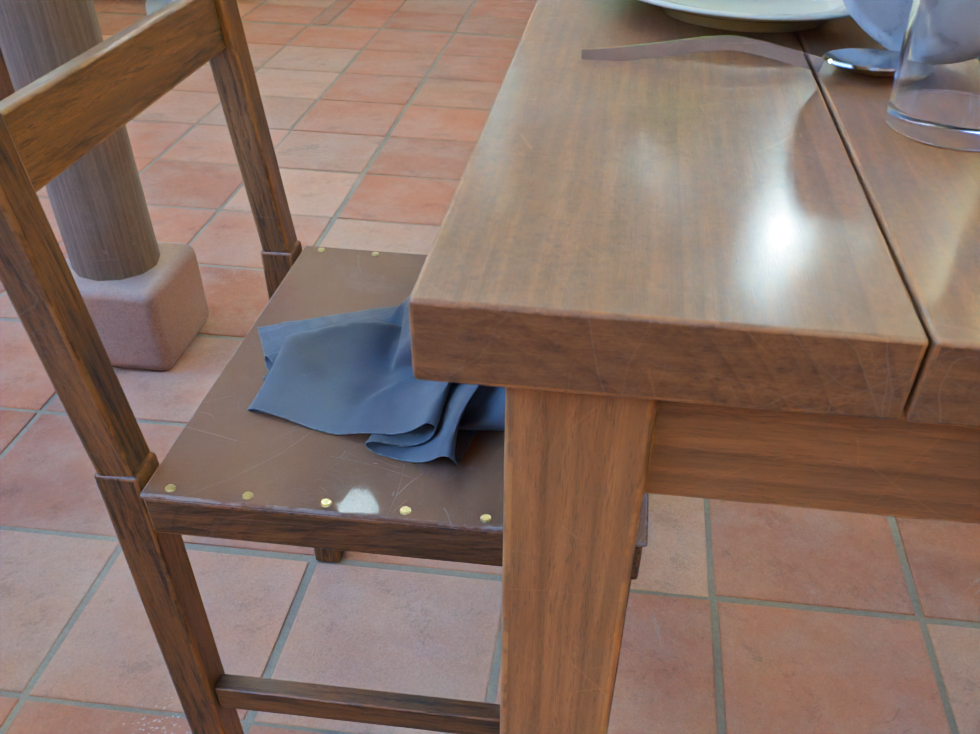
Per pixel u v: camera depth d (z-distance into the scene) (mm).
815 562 1281
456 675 1117
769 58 513
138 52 674
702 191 366
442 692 1097
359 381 776
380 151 2437
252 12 3514
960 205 361
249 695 848
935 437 362
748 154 398
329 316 864
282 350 770
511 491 383
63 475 1387
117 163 1428
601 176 375
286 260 950
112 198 1446
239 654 1133
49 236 567
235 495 667
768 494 392
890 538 1322
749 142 410
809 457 376
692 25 564
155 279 1534
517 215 344
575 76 479
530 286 302
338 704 841
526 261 315
